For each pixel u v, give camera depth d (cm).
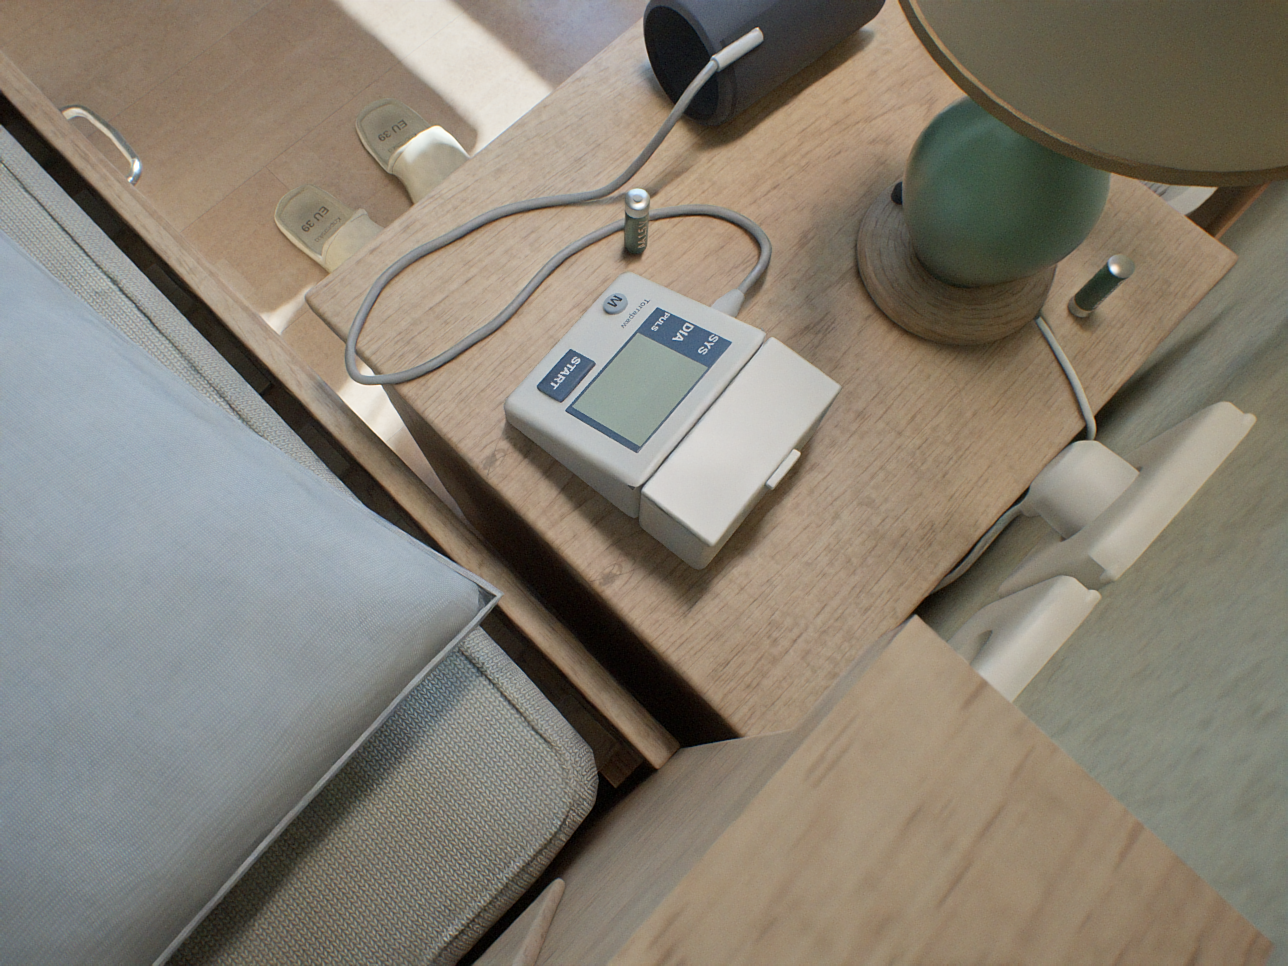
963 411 55.2
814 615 51.9
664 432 47.7
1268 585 21.3
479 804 48.3
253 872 47.0
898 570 52.6
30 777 36.9
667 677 65.0
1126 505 32.4
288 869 47.1
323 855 47.4
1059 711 25.9
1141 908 10.4
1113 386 55.6
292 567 41.2
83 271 57.0
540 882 71.4
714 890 9.9
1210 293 73.2
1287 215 72.7
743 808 10.4
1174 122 30.6
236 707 39.7
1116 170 32.5
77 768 37.5
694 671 51.1
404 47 122.7
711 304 57.2
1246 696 18.1
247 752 39.8
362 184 117.0
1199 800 16.5
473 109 120.0
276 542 41.4
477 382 55.8
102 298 56.5
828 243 58.3
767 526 53.3
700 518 46.2
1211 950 10.3
